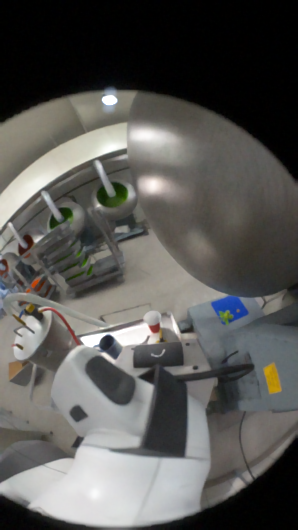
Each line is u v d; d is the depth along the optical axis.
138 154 0.127
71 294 2.248
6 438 0.372
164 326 0.629
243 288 0.247
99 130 0.677
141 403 0.053
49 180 1.527
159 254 2.186
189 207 0.160
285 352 0.114
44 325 0.414
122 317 1.580
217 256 0.210
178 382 0.063
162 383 0.056
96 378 0.057
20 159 0.797
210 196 0.109
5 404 1.246
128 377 0.067
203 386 0.083
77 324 1.815
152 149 0.094
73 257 1.717
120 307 1.701
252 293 0.249
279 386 0.103
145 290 1.727
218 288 0.367
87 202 3.436
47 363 0.427
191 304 1.306
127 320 1.521
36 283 2.289
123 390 0.057
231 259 0.184
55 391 0.072
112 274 1.923
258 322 0.487
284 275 0.096
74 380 0.058
